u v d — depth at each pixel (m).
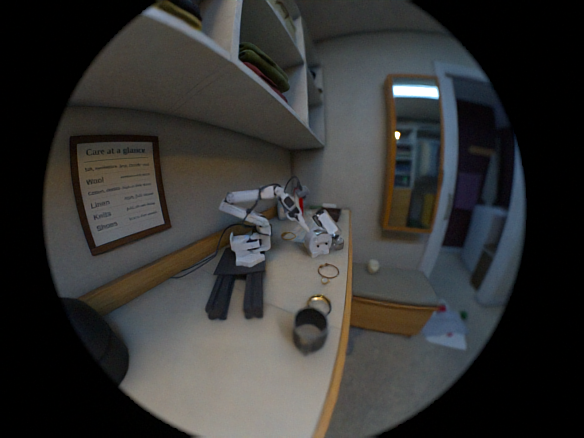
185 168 0.424
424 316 0.608
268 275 0.403
